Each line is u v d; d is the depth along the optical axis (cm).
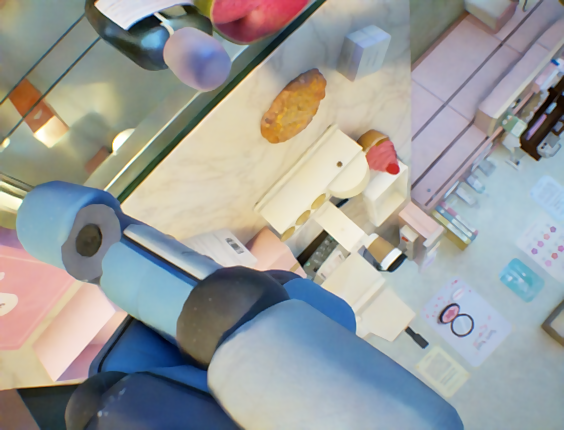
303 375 5.4
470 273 294.3
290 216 60.9
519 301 281.3
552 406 258.6
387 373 5.6
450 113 290.0
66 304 46.0
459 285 294.0
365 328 134.2
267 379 5.5
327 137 61.6
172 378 6.3
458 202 308.7
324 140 61.6
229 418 5.6
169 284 7.0
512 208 298.1
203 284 6.8
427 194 280.1
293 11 33.4
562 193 291.4
